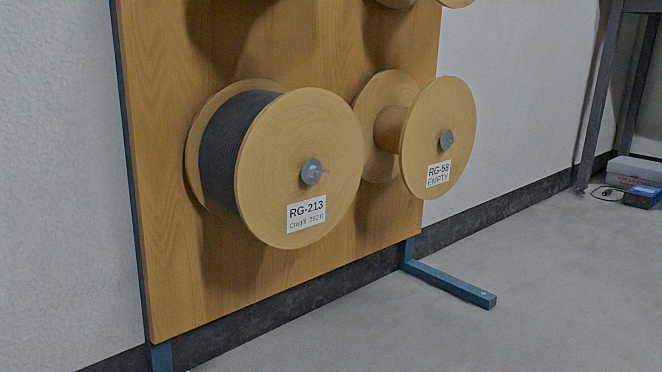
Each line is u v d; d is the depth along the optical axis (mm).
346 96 1074
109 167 805
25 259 753
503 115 1672
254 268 1017
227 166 769
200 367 1023
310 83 995
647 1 1862
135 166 793
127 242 859
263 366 1032
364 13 1048
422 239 1510
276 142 747
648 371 1052
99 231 820
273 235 791
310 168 788
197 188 847
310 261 1129
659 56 2337
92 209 803
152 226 836
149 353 927
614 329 1197
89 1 724
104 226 824
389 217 1296
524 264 1511
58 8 699
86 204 795
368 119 1103
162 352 938
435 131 1030
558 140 2050
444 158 1080
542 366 1058
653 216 1937
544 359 1080
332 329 1163
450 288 1332
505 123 1696
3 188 709
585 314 1256
